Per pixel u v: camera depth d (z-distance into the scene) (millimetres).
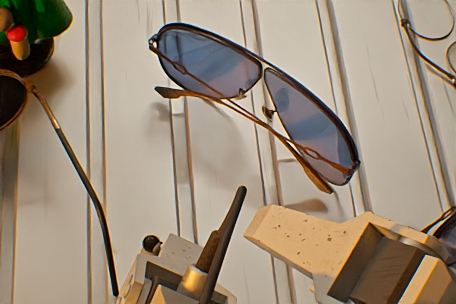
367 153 641
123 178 626
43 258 593
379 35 697
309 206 618
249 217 612
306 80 673
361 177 638
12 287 583
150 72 673
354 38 695
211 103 660
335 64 697
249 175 629
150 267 426
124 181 625
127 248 598
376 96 667
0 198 617
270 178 643
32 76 669
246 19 718
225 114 655
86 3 708
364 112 659
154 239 576
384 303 420
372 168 635
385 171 634
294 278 590
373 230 451
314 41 692
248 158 637
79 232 604
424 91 680
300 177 629
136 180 625
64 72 672
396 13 725
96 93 678
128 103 659
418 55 690
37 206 613
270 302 581
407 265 423
